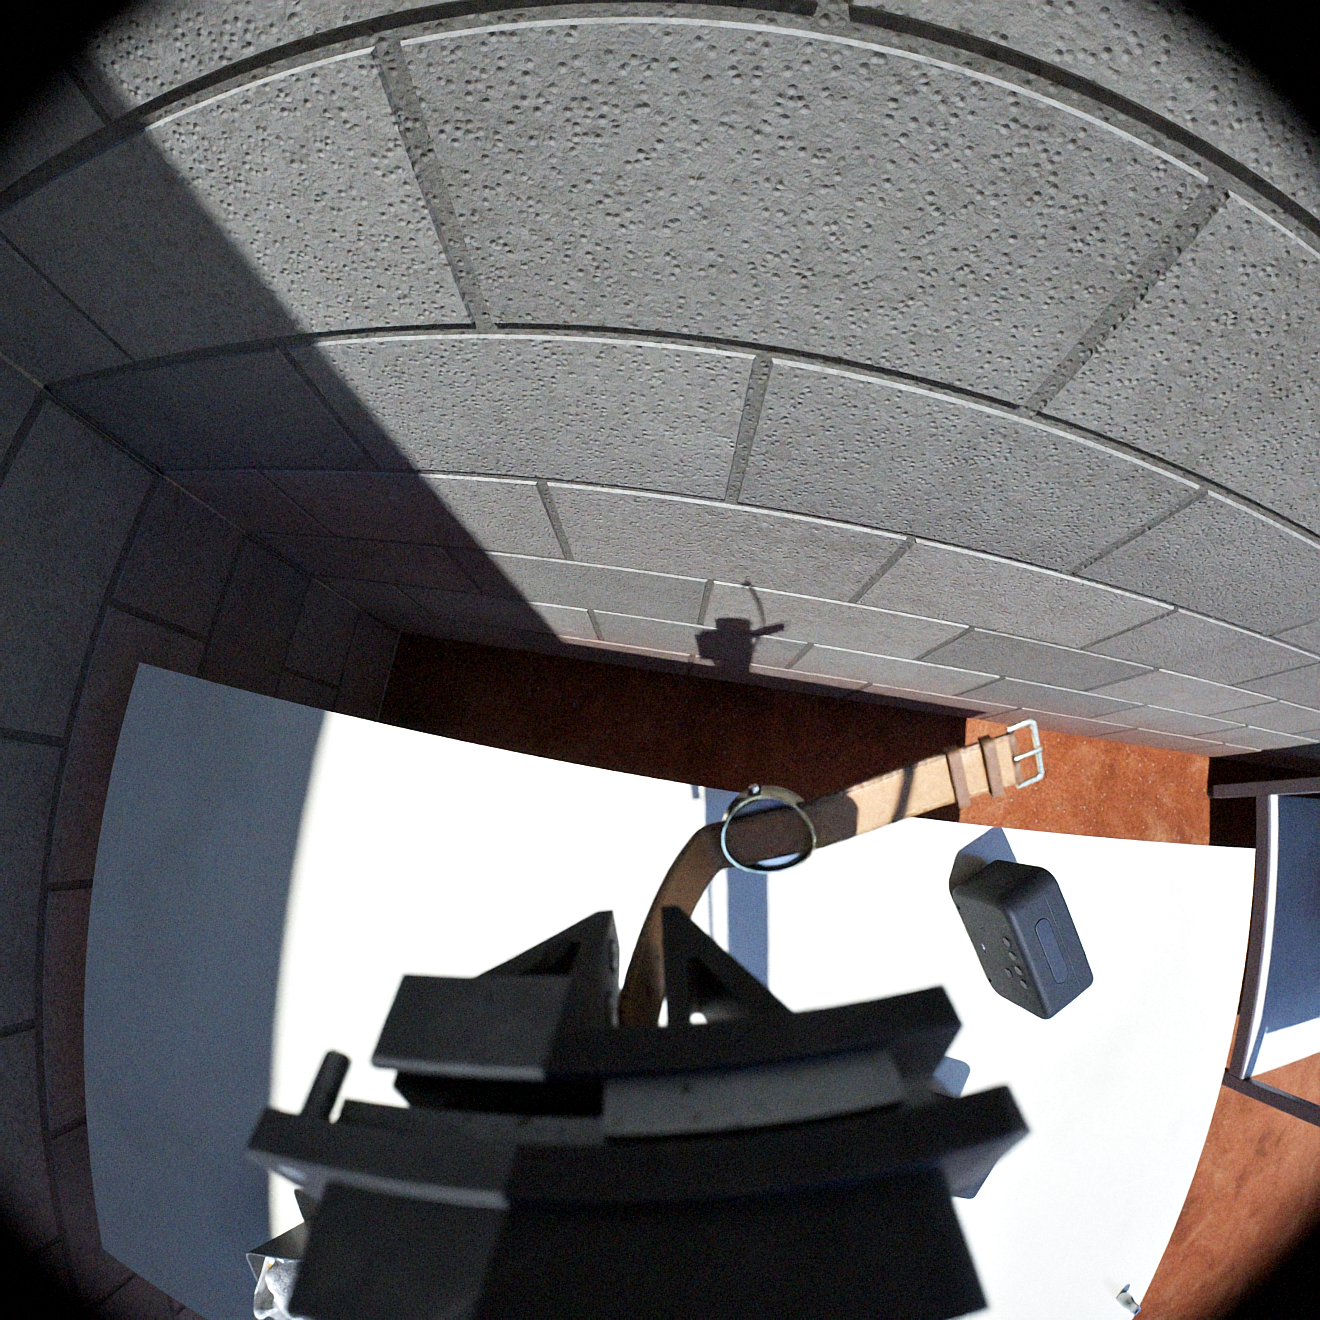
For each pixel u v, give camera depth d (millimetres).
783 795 155
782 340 295
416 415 420
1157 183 127
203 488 586
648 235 234
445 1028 64
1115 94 103
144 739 434
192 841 410
